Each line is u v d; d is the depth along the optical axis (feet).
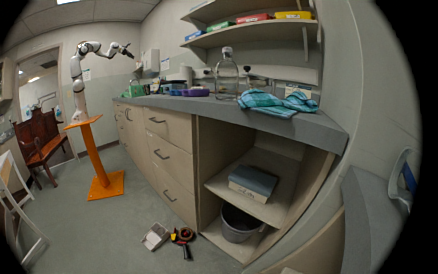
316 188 0.594
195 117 1.302
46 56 2.897
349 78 0.333
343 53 0.341
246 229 2.164
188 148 1.443
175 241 2.147
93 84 4.844
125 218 2.619
